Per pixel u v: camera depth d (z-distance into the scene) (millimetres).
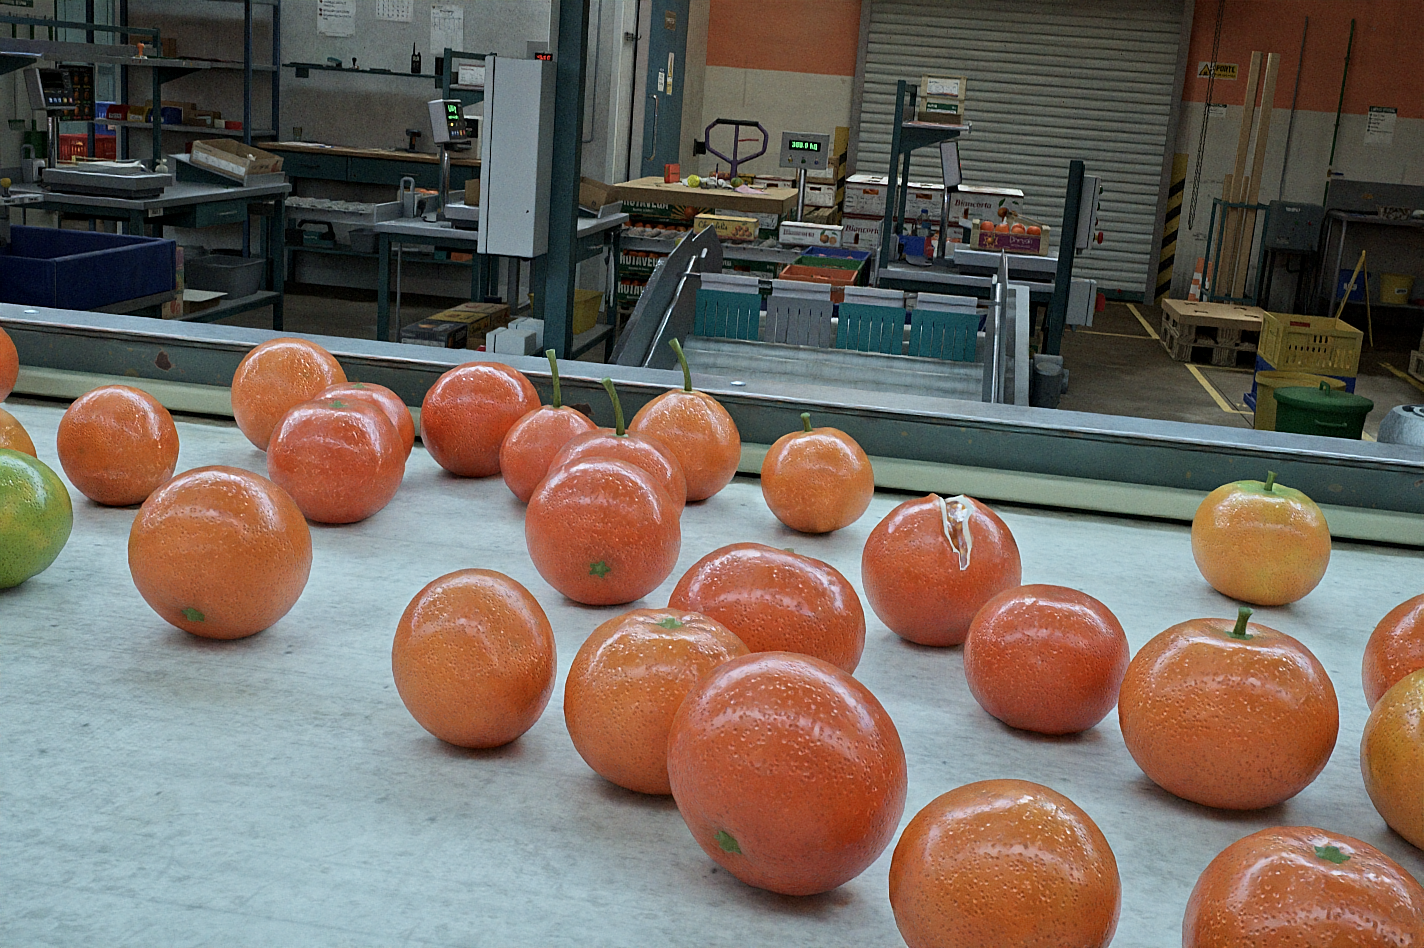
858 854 386
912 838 362
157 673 516
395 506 730
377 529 692
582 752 448
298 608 586
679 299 3918
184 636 550
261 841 411
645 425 760
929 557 567
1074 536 768
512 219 3340
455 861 409
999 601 520
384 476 684
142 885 385
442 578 476
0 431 625
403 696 467
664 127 11110
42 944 357
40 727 469
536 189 3323
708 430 754
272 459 681
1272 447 799
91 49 7514
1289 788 459
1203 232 12851
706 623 455
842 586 508
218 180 7821
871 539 588
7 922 365
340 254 10446
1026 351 3699
